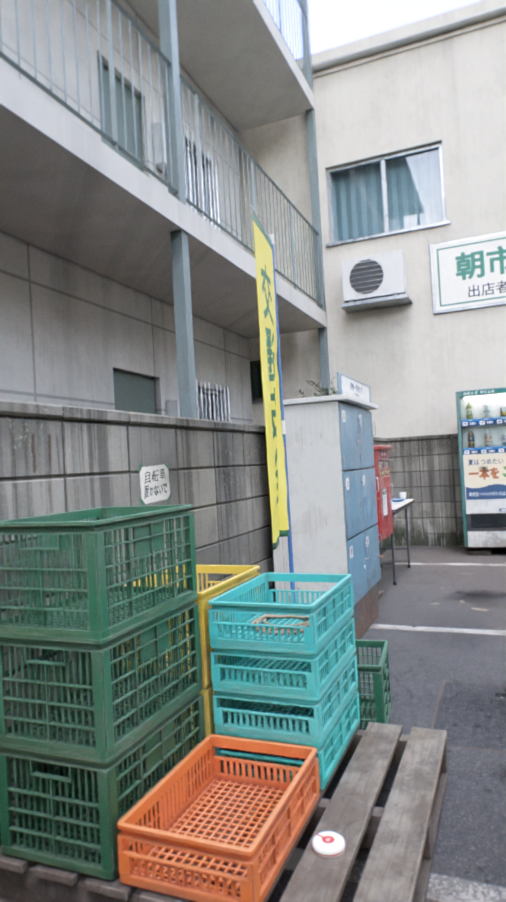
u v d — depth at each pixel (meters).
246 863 1.373
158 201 4.369
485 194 7.845
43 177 3.769
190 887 1.439
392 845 1.601
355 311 8.467
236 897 1.394
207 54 7.250
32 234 4.648
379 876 1.485
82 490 2.248
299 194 8.790
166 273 5.749
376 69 8.361
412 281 8.197
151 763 1.707
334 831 1.675
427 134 8.112
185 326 4.702
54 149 3.452
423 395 8.152
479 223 7.874
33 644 1.612
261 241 2.847
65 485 2.173
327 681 1.980
